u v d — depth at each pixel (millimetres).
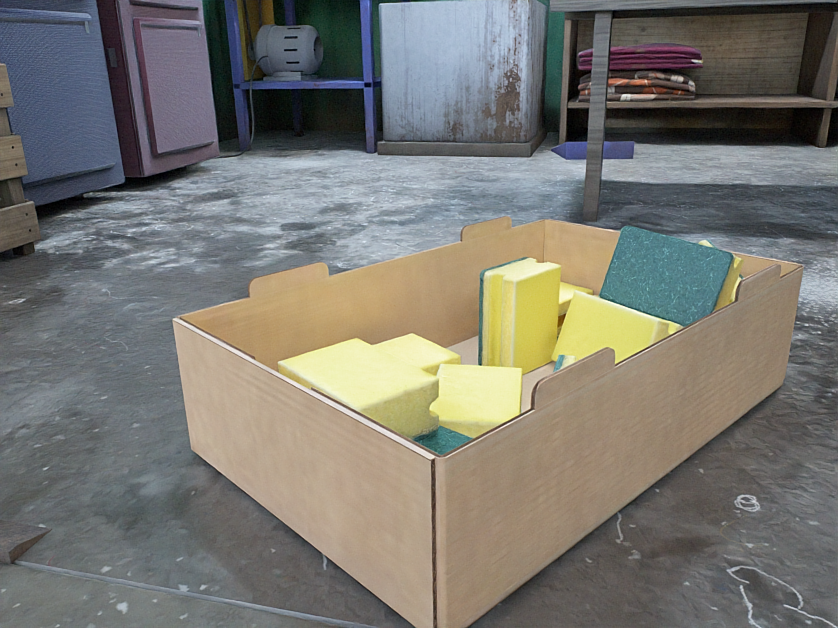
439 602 373
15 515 503
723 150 2201
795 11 1460
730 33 2513
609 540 465
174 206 1540
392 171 1938
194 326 522
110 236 1291
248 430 485
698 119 2631
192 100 1847
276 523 489
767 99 2269
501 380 580
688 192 1575
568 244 809
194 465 560
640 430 483
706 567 439
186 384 546
